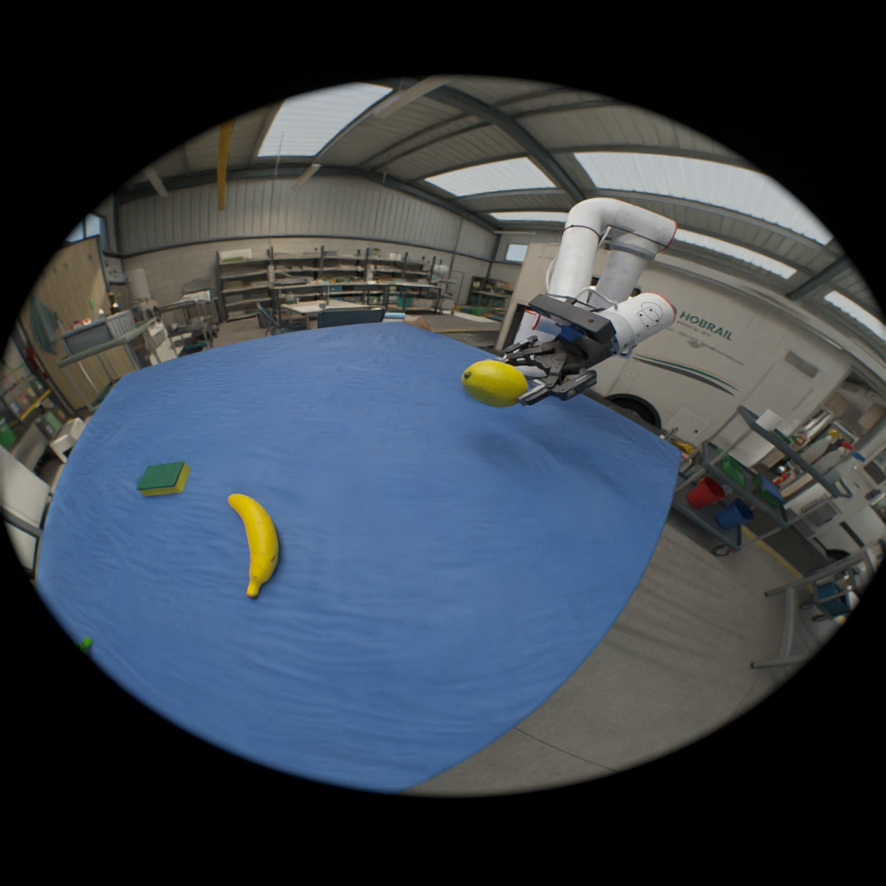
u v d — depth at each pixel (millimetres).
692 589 778
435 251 6207
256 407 422
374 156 2192
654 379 2157
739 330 1250
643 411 2445
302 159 1776
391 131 1293
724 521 961
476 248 6945
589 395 2629
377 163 2577
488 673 139
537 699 110
